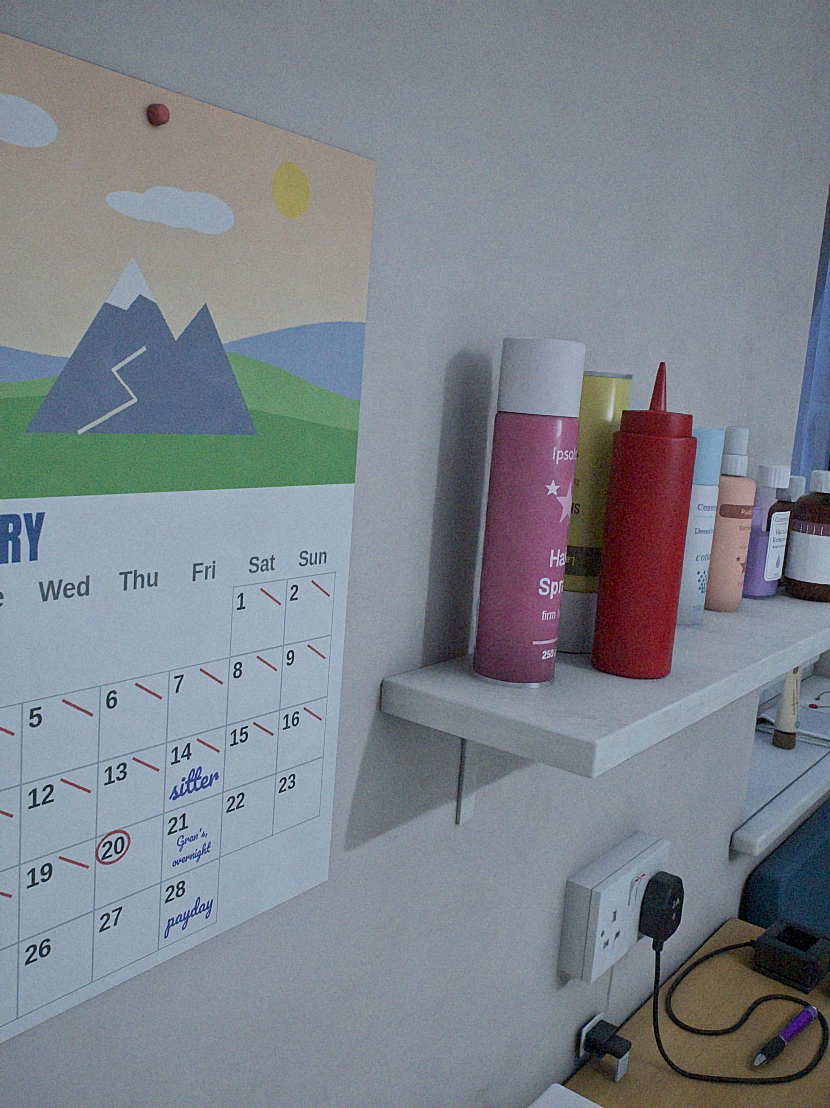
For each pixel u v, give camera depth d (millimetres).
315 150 525
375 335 588
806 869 1513
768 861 1386
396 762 673
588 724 586
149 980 528
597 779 930
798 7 1018
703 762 1150
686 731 1092
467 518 694
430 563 668
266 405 527
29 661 440
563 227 732
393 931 702
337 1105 682
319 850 620
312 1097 658
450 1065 797
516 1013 874
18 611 432
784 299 1120
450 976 774
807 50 1056
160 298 464
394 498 627
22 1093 475
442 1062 786
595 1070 989
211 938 560
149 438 471
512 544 636
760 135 993
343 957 661
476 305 663
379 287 585
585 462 720
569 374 622
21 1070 473
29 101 400
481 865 785
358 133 551
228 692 538
